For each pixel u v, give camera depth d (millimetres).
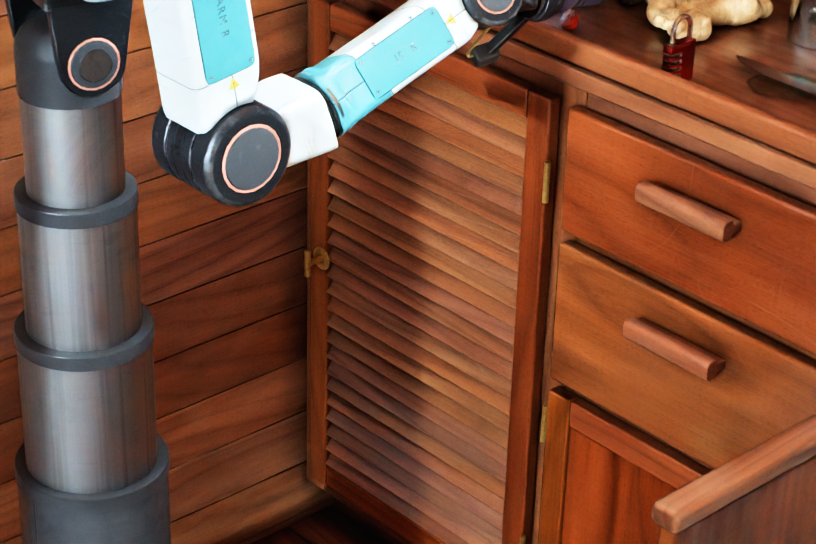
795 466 1973
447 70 2385
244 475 2848
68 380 2036
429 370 2611
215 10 1729
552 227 2362
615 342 2311
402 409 2677
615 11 2372
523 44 2275
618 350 2311
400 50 1910
